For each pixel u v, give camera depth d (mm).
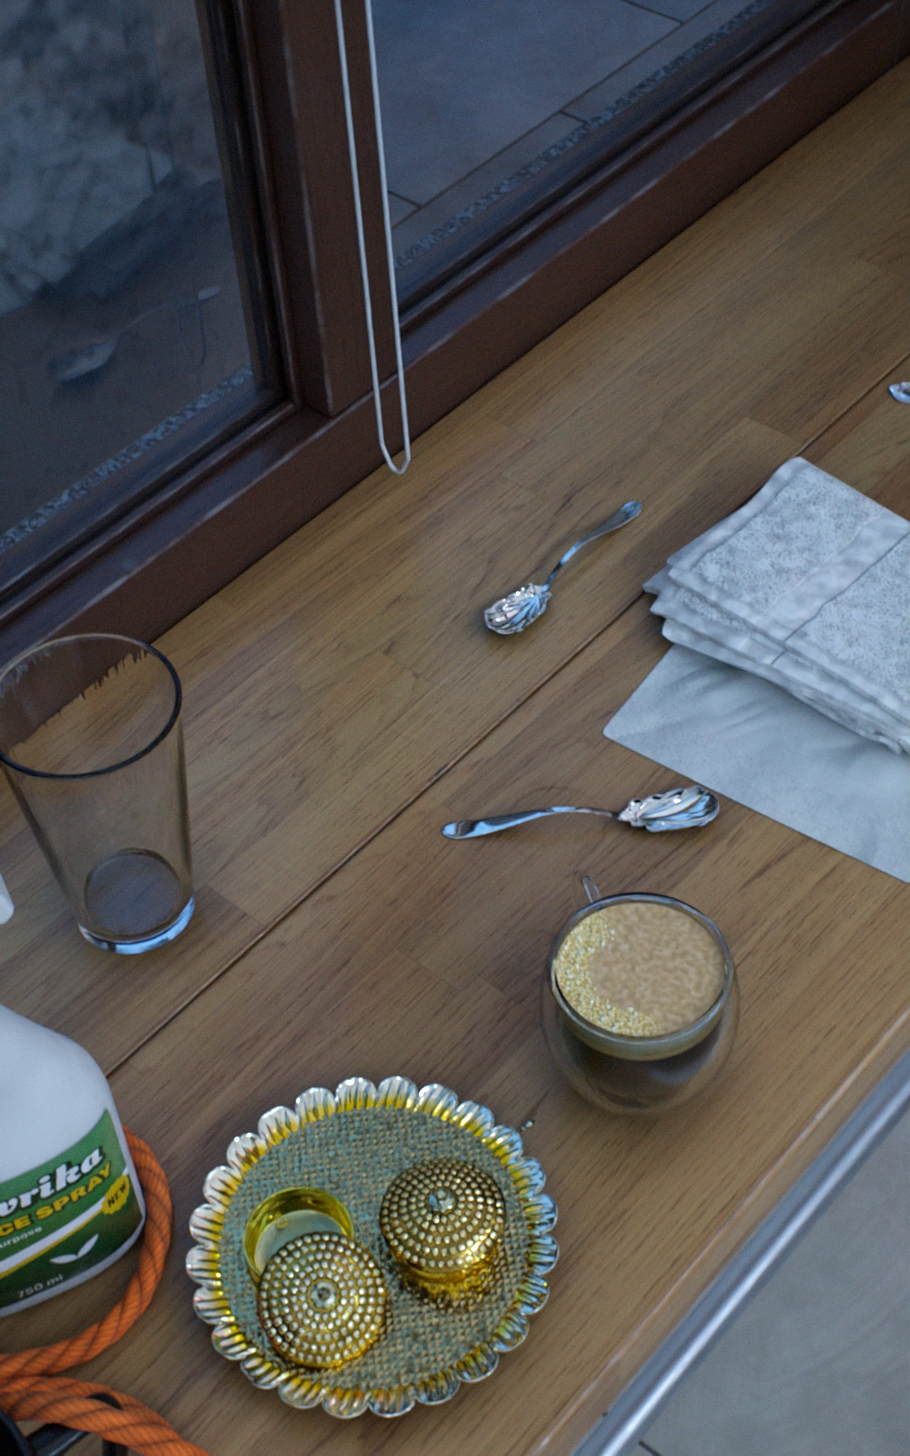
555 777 1086
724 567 1138
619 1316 883
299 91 1056
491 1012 989
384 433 1249
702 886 1034
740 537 1154
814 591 1123
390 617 1172
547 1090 959
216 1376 874
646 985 900
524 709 1120
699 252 1390
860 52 1484
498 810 1073
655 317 1345
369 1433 854
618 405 1287
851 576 1129
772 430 1264
